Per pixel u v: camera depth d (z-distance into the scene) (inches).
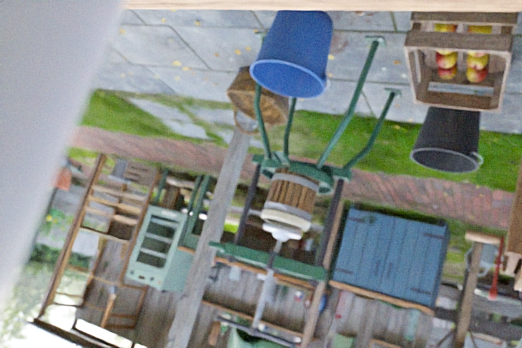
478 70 66.03
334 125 109.34
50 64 2.02
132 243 216.31
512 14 54.46
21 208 2.11
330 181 74.16
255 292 209.39
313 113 105.54
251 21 76.98
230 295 213.89
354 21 68.76
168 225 232.15
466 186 125.15
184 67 103.20
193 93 117.28
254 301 208.28
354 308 182.94
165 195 258.94
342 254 173.04
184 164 206.54
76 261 625.12
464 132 78.85
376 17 66.32
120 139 194.99
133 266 214.55
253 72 71.19
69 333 211.41
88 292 244.88
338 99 95.97
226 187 104.75
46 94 2.05
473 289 159.17
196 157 186.11
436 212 160.09
